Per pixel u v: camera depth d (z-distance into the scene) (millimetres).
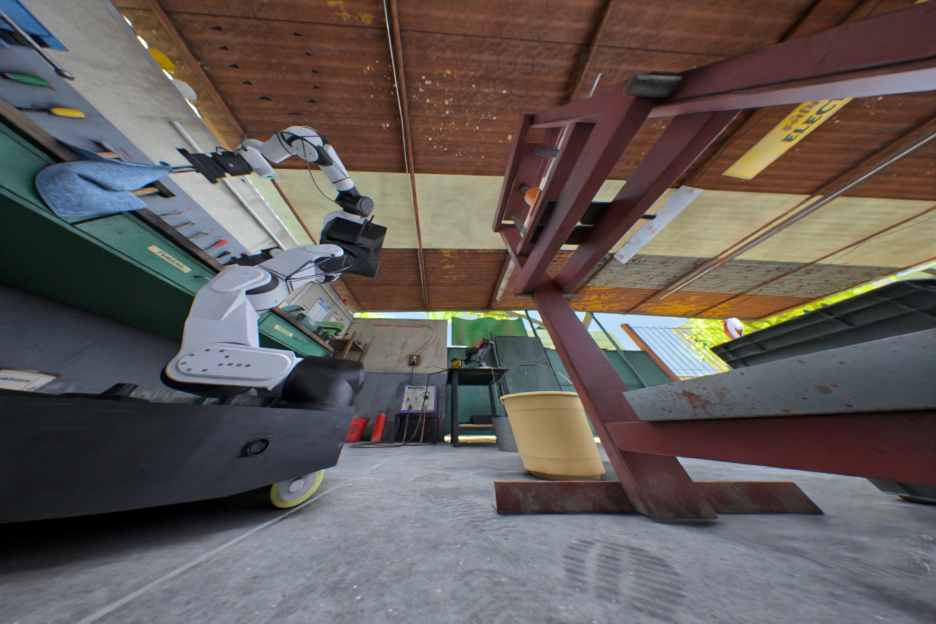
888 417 134
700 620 133
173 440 253
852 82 157
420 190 1865
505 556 199
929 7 127
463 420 2298
